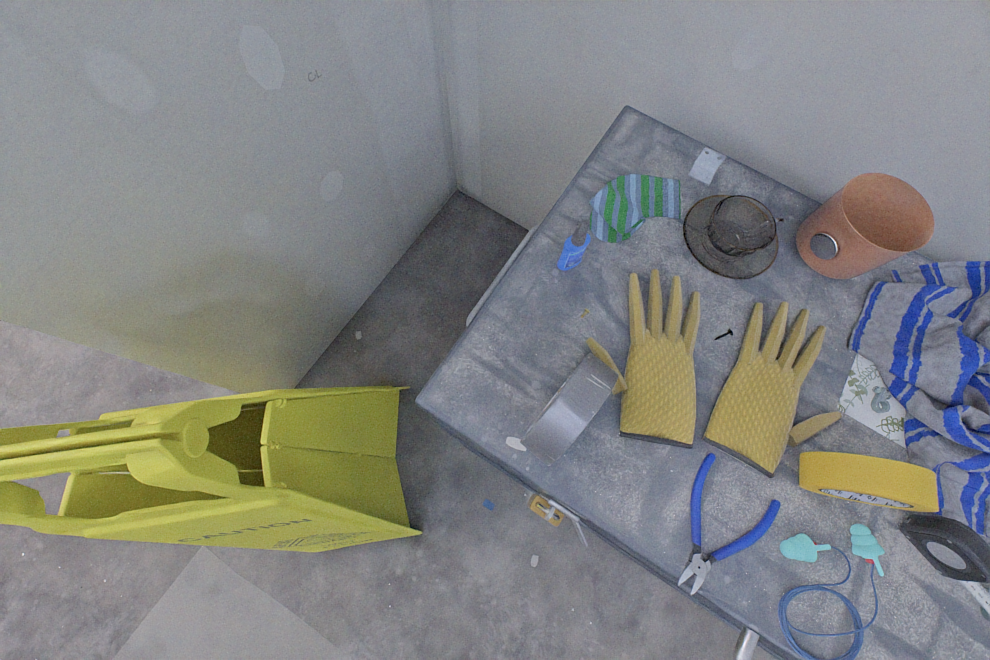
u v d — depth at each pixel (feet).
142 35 1.641
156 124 1.851
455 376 1.894
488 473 3.994
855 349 1.961
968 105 1.871
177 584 3.617
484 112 3.646
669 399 1.816
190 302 2.526
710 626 3.664
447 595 3.665
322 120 2.650
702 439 1.824
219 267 2.573
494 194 4.627
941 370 1.799
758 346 1.915
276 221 2.775
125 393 4.104
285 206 2.772
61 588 3.578
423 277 4.607
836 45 1.955
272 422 1.564
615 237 2.141
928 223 1.857
